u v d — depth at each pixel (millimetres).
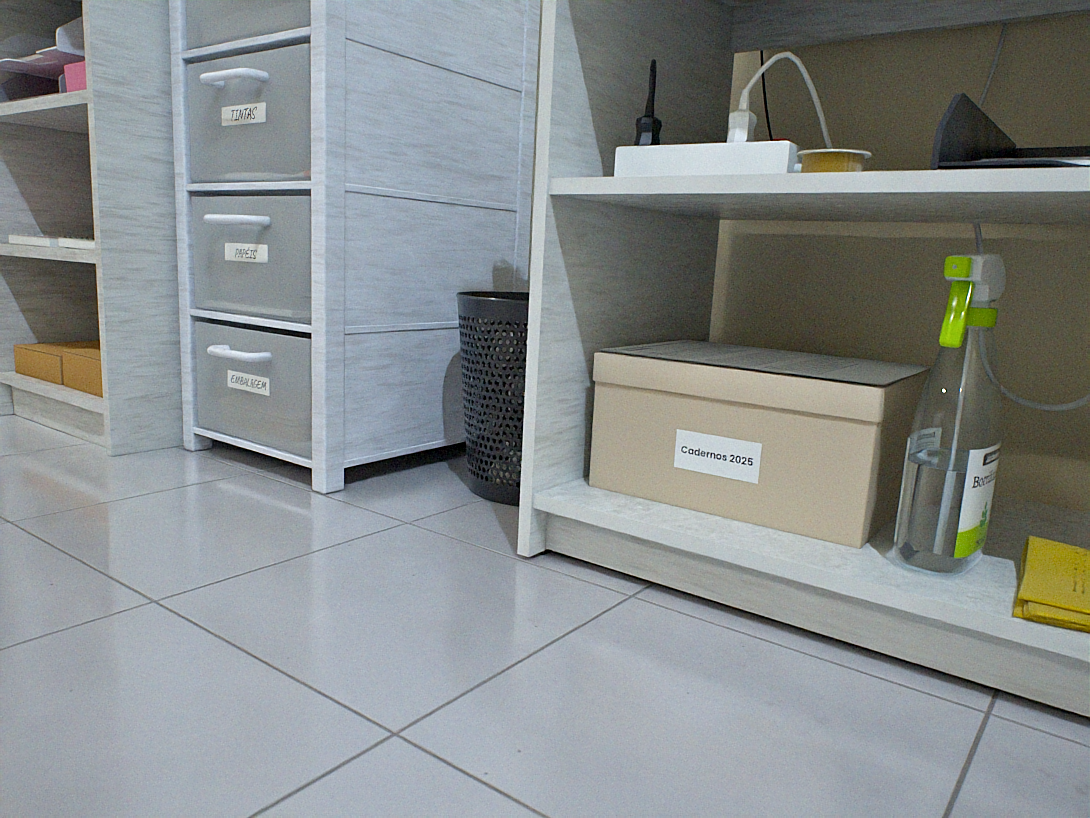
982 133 718
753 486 797
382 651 669
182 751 525
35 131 1422
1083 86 890
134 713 564
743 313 1156
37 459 1182
